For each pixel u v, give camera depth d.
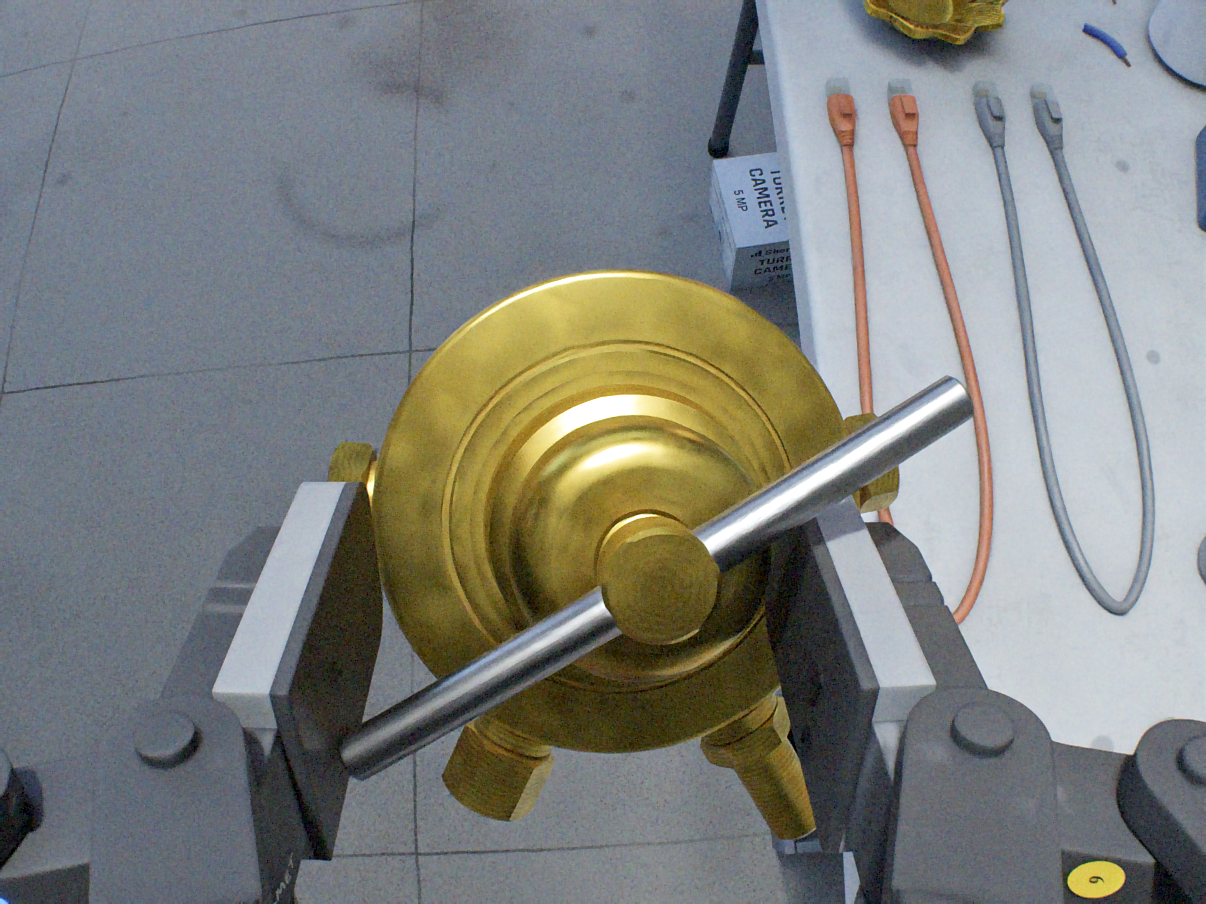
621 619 0.090
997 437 0.444
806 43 0.522
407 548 0.123
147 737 0.068
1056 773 0.074
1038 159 0.493
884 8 0.493
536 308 0.121
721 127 1.303
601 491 0.100
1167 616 0.413
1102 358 0.455
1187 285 0.467
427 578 0.123
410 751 0.090
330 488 0.105
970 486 0.437
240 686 0.077
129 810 0.063
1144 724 0.398
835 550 0.096
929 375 0.455
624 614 0.090
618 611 0.090
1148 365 0.453
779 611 0.112
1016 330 0.461
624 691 0.128
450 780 0.132
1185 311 0.462
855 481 0.091
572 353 0.123
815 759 0.093
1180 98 0.507
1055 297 0.466
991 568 0.424
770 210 1.208
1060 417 0.446
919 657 0.082
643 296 0.122
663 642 0.091
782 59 0.519
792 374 0.125
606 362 0.121
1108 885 0.067
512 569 0.103
